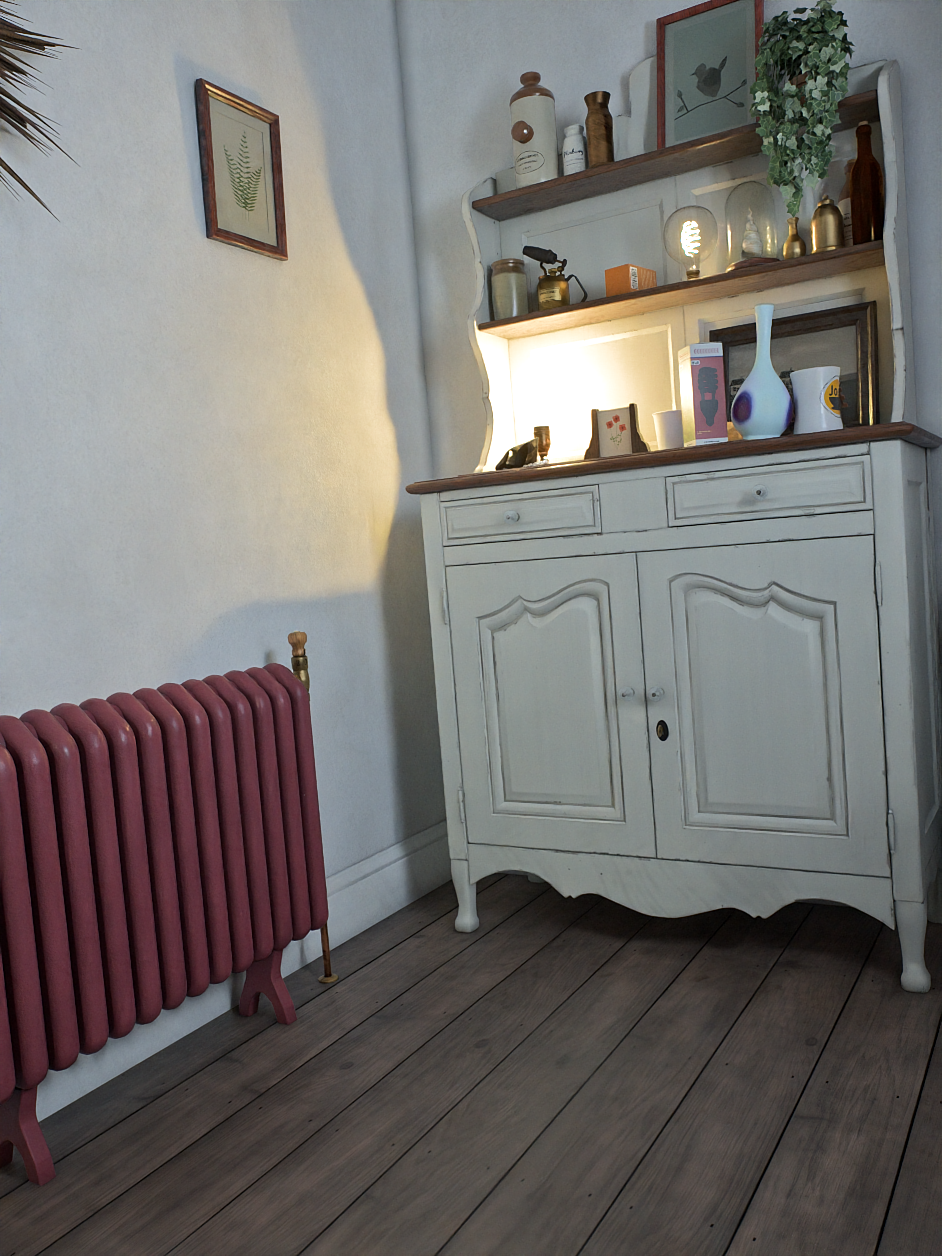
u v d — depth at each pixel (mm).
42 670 1718
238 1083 1737
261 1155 1517
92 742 1575
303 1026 1934
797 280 2199
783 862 1968
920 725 1971
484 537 2222
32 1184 1490
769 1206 1311
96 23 1856
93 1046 1561
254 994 1979
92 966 1555
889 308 2136
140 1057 1841
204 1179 1468
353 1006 2004
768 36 2046
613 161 2305
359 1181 1433
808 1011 1833
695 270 2243
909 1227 1251
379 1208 1370
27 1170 1493
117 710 1678
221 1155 1526
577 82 2462
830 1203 1307
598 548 2093
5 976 1463
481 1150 1485
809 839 1939
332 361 2411
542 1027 1852
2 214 1681
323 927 2130
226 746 1811
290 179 2303
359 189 2524
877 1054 1665
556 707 2180
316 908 2016
